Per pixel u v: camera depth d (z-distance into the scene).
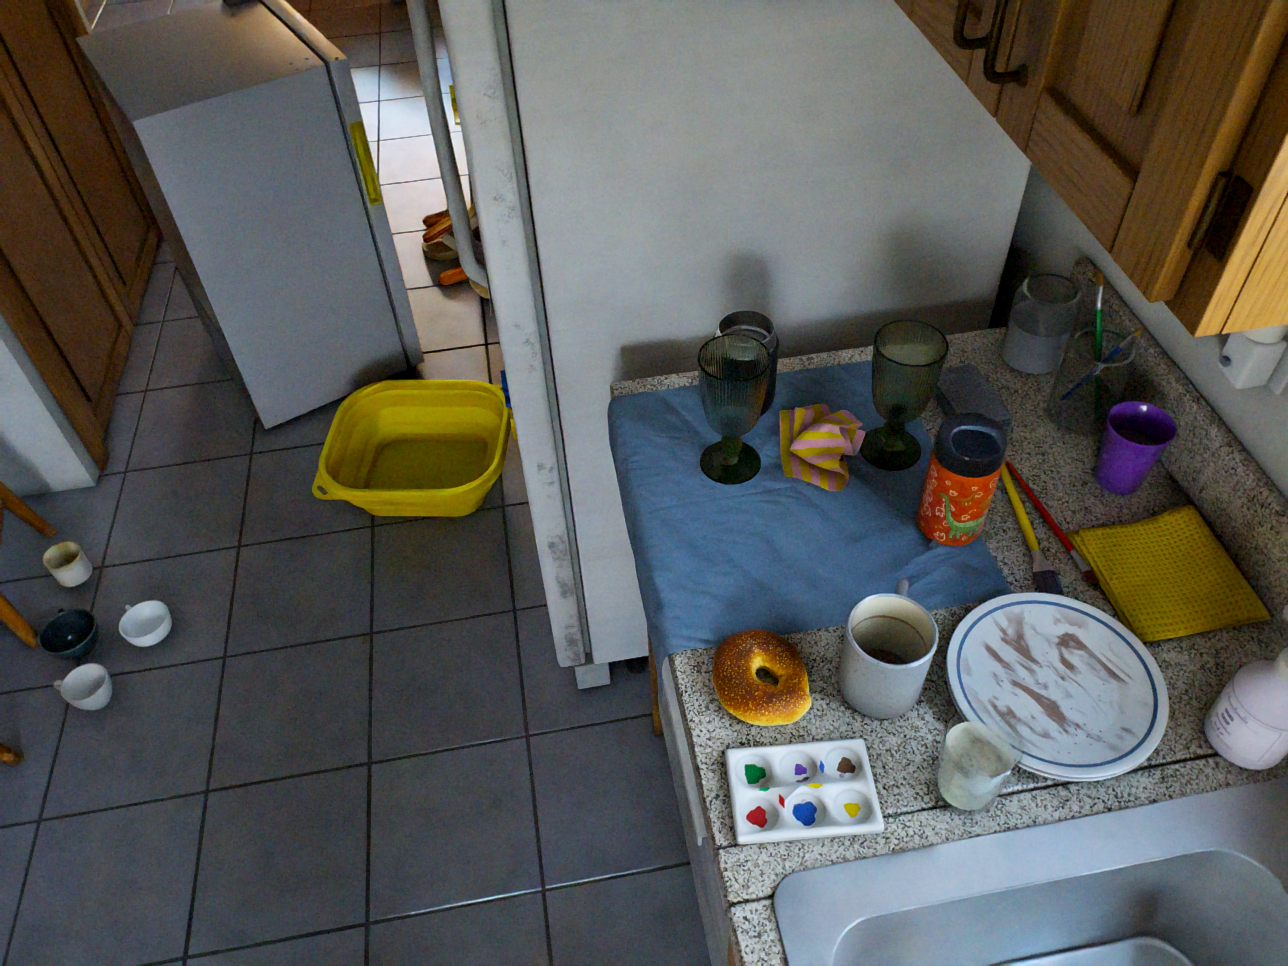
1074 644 1.011
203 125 2.060
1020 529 1.132
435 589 2.249
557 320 1.364
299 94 2.132
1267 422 1.033
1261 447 1.047
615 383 1.321
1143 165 0.639
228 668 2.125
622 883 1.791
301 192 2.265
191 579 2.290
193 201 2.140
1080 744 0.936
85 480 2.483
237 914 1.777
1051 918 0.933
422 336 2.859
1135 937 1.008
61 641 2.160
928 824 0.905
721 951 1.384
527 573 2.271
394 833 1.868
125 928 1.766
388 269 2.515
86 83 2.831
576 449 1.546
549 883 1.796
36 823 1.904
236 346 2.404
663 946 1.717
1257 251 0.603
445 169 1.640
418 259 3.117
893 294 1.434
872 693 0.944
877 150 1.261
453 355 2.798
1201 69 0.574
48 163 2.515
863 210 1.322
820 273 1.384
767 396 1.237
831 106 1.207
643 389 1.312
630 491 1.196
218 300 2.307
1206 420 1.101
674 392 1.304
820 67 1.169
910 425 1.249
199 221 2.173
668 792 1.905
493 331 2.864
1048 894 0.888
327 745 1.995
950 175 1.307
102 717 2.054
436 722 2.022
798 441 1.198
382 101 3.831
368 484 2.462
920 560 1.105
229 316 2.347
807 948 0.833
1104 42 0.665
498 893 1.787
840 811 0.913
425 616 2.199
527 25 1.077
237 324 2.371
